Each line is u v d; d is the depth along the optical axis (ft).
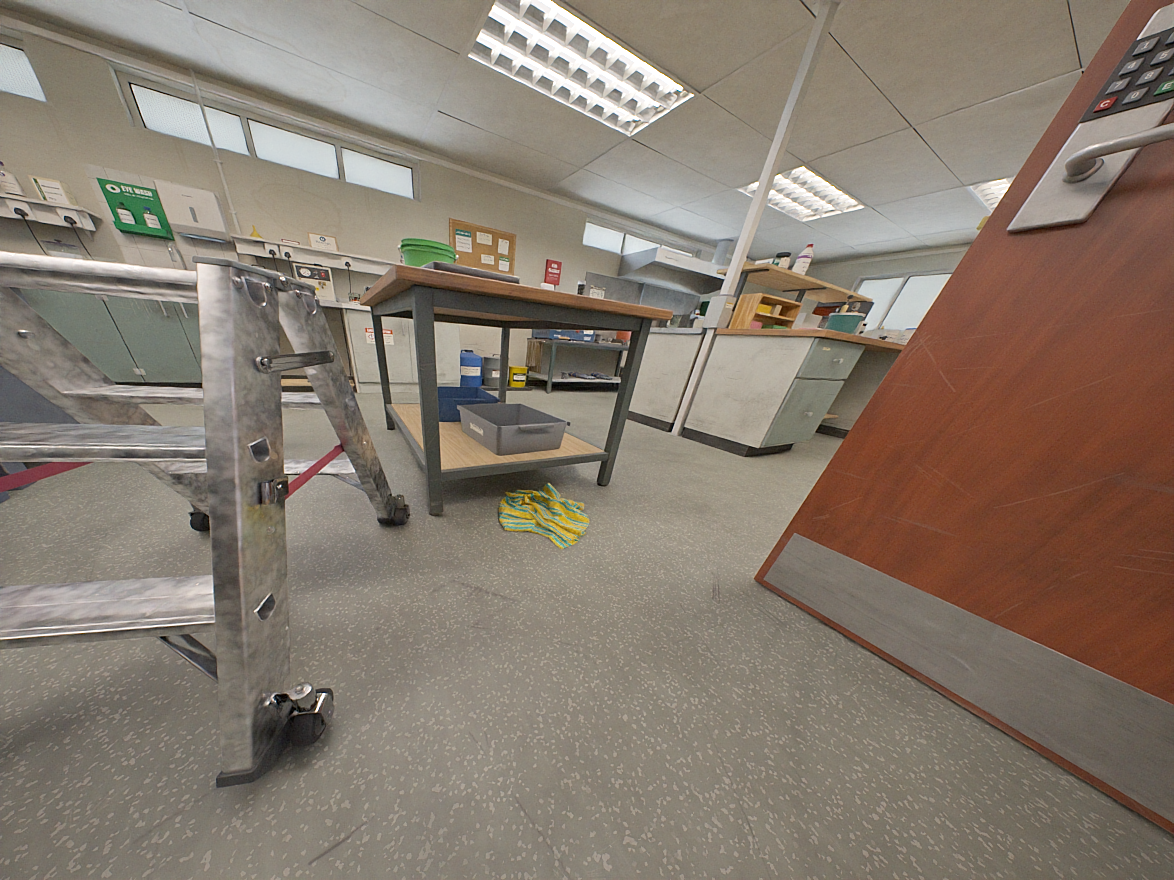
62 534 2.757
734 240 14.013
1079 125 1.333
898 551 2.047
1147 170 1.263
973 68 5.312
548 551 3.066
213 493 1.171
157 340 7.211
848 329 7.102
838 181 8.883
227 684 1.236
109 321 6.766
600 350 14.993
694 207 11.182
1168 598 1.363
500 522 3.448
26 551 2.539
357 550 2.862
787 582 2.638
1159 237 1.264
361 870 1.180
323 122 7.887
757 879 1.234
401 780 1.424
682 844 1.306
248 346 1.221
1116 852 1.386
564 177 9.897
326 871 1.171
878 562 2.138
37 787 1.315
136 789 1.332
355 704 1.696
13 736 1.462
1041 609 1.633
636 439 7.137
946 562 1.881
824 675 2.068
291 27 5.598
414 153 8.880
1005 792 1.556
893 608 2.109
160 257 7.802
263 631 1.337
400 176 9.281
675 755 1.593
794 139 7.358
